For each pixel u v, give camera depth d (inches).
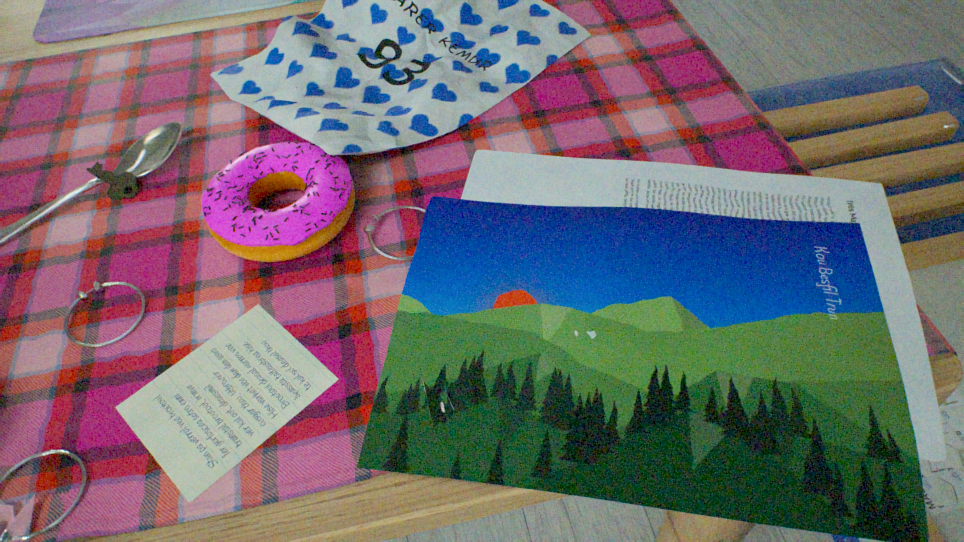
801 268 16.94
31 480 14.39
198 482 14.14
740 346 15.50
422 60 23.83
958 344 47.97
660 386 14.83
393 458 14.22
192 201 19.80
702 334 15.68
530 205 18.89
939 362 15.11
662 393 14.74
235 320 16.88
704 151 20.04
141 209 19.69
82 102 23.38
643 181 19.11
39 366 16.29
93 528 13.58
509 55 23.26
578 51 23.79
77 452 14.75
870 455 13.92
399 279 17.29
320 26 25.04
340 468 14.20
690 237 17.70
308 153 18.78
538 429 14.33
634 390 14.73
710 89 21.92
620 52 23.62
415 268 17.35
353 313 16.58
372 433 14.58
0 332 17.02
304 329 16.58
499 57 23.38
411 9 24.09
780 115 63.71
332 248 18.29
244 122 22.14
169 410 15.29
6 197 20.36
